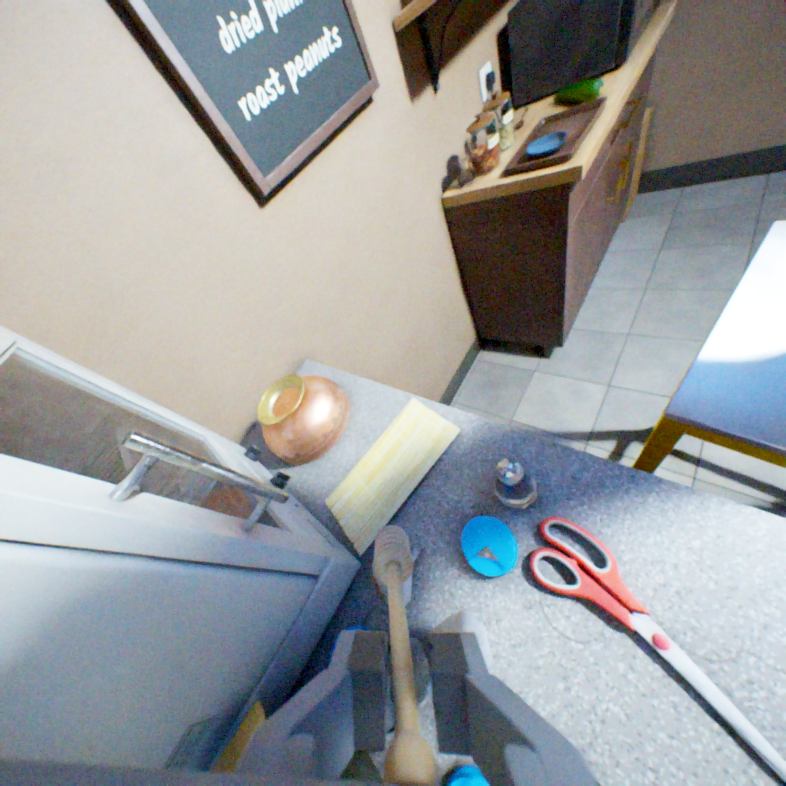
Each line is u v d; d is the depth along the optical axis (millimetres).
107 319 479
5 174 374
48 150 394
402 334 1069
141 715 212
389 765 60
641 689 238
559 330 1215
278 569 278
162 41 423
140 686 206
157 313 526
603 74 955
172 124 476
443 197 1012
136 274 491
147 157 465
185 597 213
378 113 754
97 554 170
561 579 297
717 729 212
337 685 68
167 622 208
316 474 534
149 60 439
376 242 862
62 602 160
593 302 1456
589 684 252
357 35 630
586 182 889
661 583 264
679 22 1205
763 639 224
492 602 313
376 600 368
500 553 317
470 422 445
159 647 208
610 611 262
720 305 1172
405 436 479
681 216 1494
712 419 370
